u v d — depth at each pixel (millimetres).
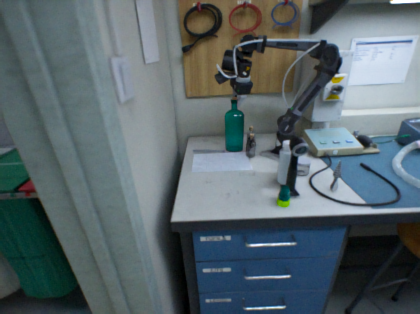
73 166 386
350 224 633
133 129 530
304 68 1039
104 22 403
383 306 1241
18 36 299
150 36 711
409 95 1146
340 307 1246
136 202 493
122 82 451
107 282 520
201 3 954
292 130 882
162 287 741
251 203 683
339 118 989
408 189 707
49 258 1006
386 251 1563
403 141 999
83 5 314
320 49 743
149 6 715
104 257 484
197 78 1088
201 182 805
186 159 980
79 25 305
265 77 1088
